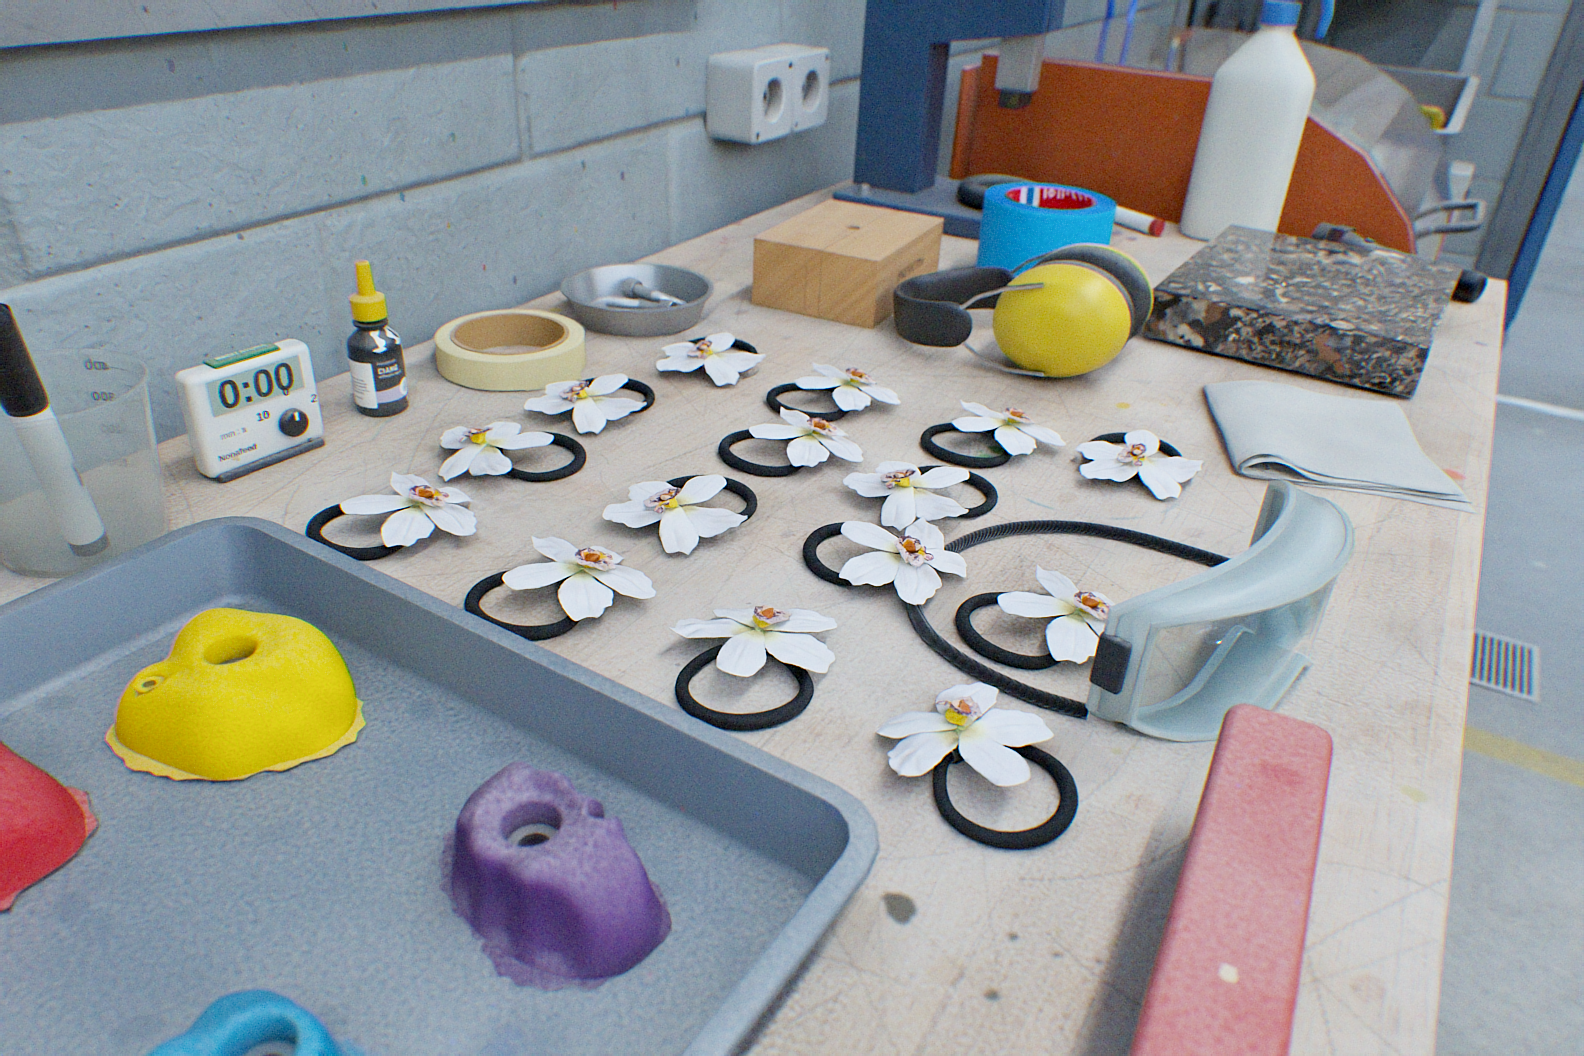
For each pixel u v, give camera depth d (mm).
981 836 418
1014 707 492
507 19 839
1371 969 380
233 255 703
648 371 801
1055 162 1363
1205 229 1161
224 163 680
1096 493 671
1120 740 477
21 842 374
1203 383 830
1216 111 1114
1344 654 539
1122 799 446
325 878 388
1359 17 2949
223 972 354
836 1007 358
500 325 822
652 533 607
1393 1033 359
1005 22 1074
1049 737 460
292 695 435
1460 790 1796
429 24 780
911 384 803
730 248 1071
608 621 534
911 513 619
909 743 452
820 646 506
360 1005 346
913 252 935
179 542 504
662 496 597
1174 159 1293
